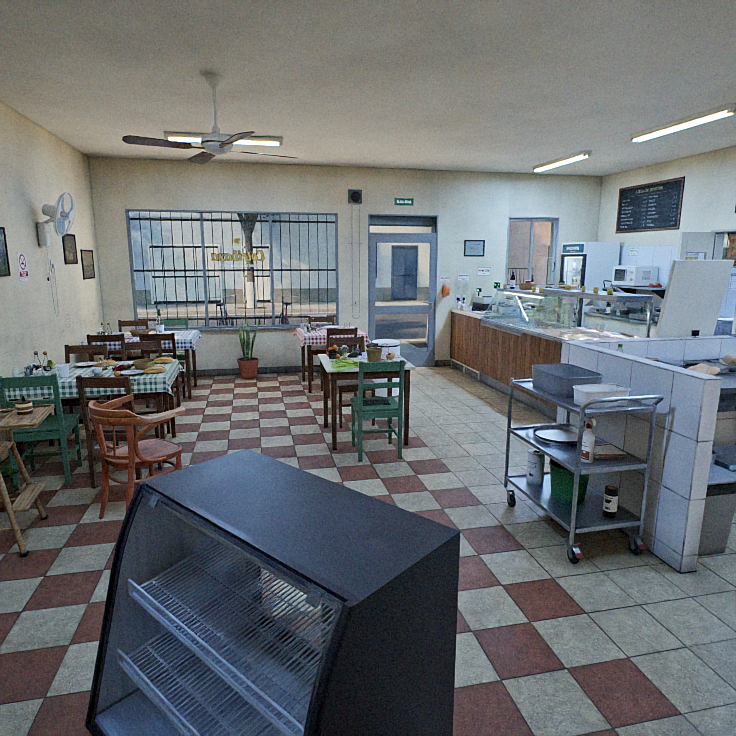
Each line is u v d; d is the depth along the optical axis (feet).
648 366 10.200
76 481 13.559
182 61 11.789
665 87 13.525
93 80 13.060
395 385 14.587
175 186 23.797
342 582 4.579
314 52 11.262
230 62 11.845
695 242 21.291
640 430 10.484
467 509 12.078
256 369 25.232
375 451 15.701
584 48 11.025
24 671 7.326
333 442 15.739
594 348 11.919
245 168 24.274
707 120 15.884
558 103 14.933
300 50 11.155
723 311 31.331
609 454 10.237
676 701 6.848
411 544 5.189
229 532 5.430
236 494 6.281
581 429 9.390
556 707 6.753
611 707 6.755
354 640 4.337
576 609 8.641
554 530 11.152
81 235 21.515
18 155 15.824
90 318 22.262
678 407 9.519
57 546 10.504
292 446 16.110
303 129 17.992
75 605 8.721
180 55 11.440
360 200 25.486
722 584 9.310
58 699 6.866
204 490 6.388
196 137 18.737
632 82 13.145
